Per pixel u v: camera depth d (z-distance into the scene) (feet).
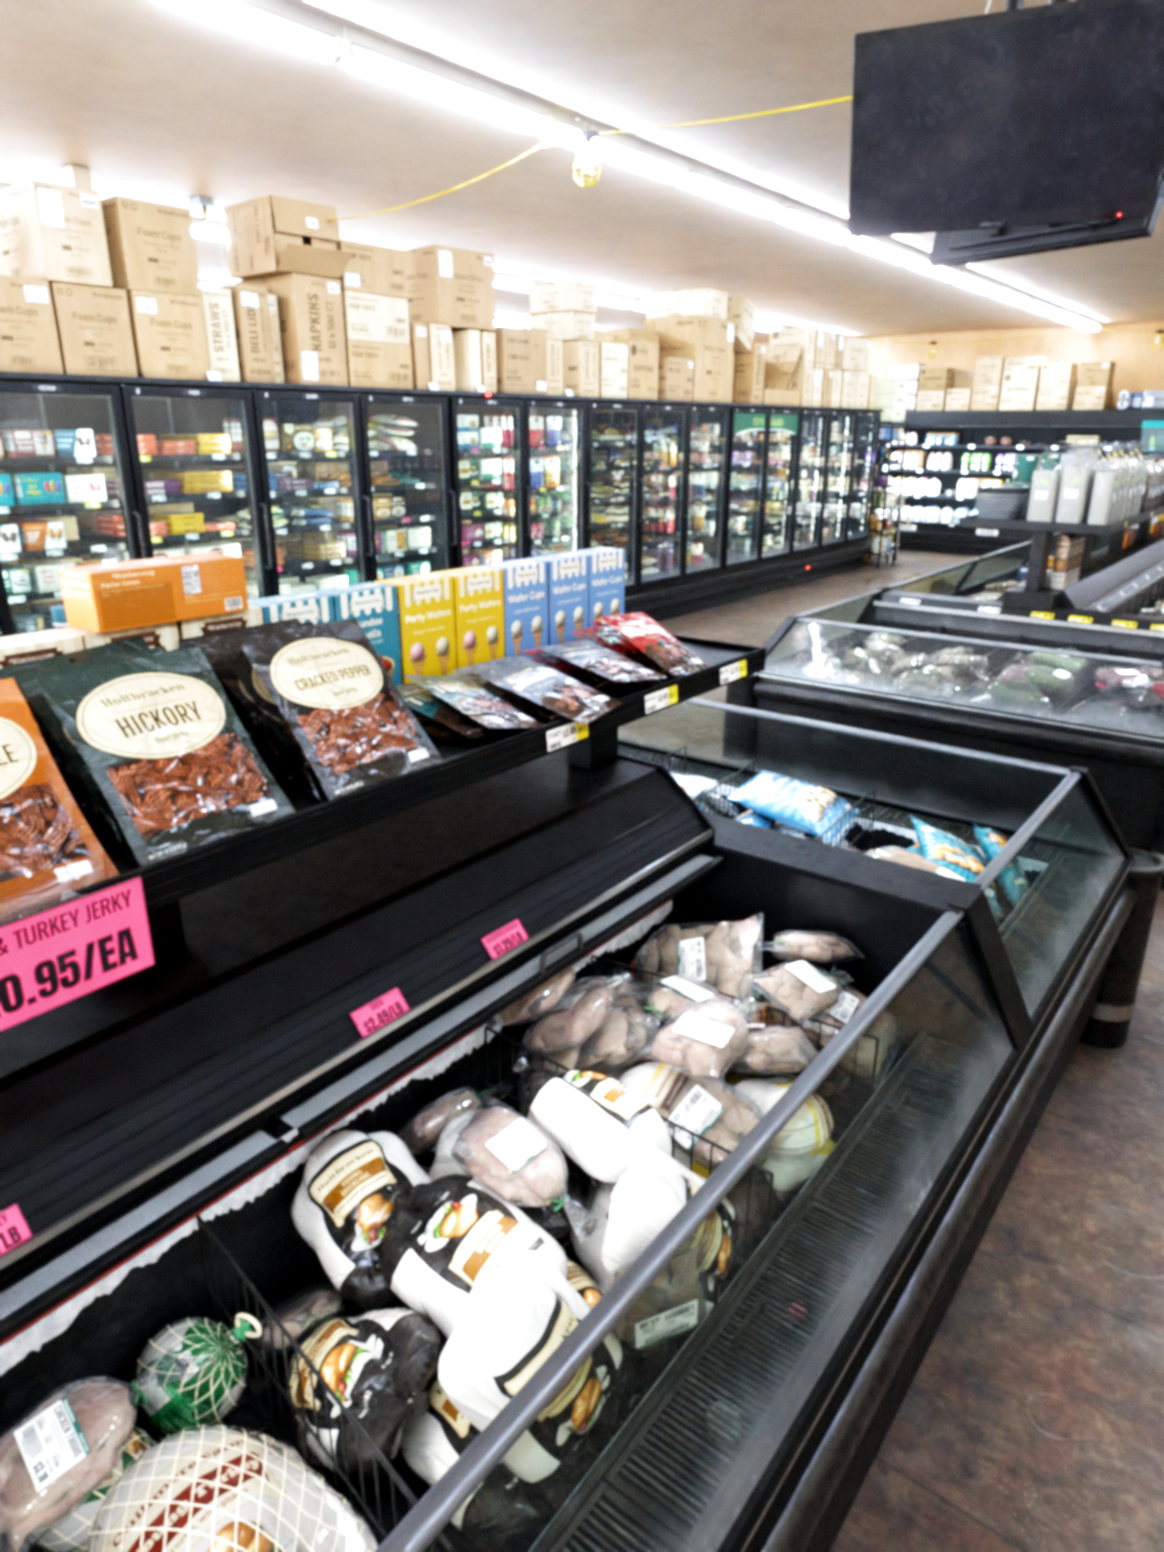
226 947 4.897
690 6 11.333
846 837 10.567
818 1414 4.087
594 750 7.431
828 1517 4.702
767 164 18.107
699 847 7.243
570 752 7.525
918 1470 5.837
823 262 28.774
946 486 50.421
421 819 6.503
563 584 6.701
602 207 21.690
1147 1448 5.968
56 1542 3.805
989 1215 6.967
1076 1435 6.044
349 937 5.150
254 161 18.025
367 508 20.598
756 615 32.482
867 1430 4.971
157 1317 4.572
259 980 4.740
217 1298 4.669
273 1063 4.534
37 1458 3.743
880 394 41.601
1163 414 41.895
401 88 14.111
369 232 24.569
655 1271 3.672
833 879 6.842
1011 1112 6.149
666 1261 3.727
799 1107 4.584
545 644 6.680
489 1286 3.904
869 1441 5.135
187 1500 3.506
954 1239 5.248
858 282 32.687
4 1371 4.007
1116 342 44.993
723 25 11.864
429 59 12.922
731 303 31.960
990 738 14.277
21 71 13.486
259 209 18.124
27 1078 3.962
